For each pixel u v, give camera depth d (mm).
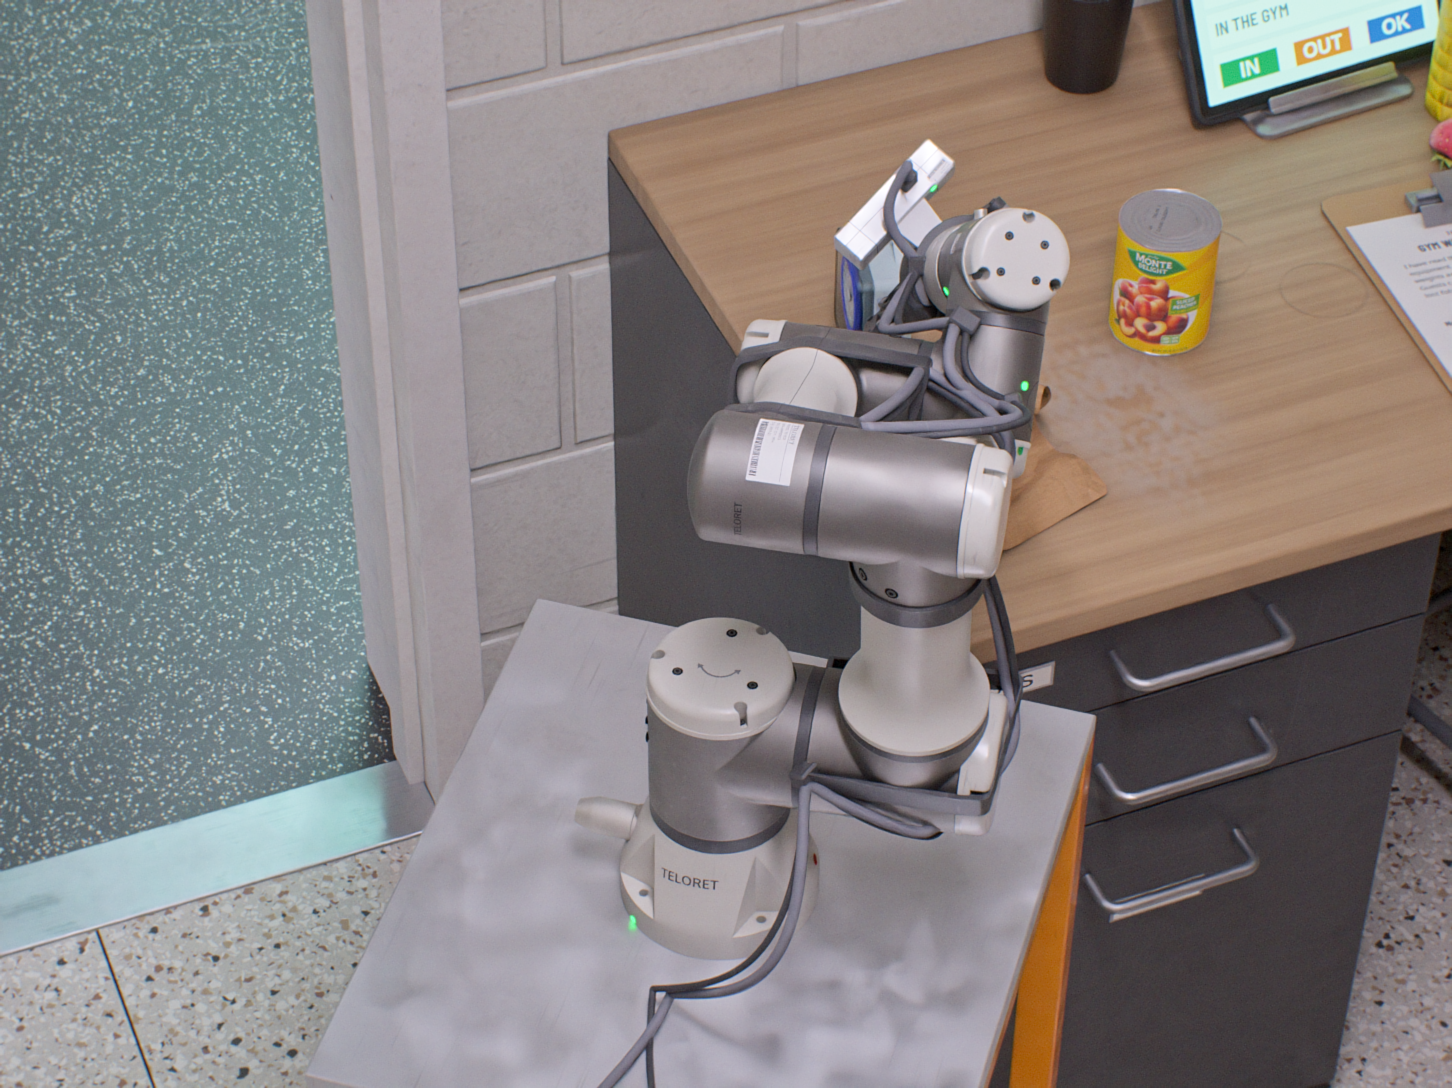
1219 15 2824
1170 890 2694
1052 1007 2572
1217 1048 2938
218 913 3231
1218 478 2555
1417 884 3262
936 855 2305
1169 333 2640
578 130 2856
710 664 2144
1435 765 3373
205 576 3559
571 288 2967
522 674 2426
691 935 2226
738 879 2208
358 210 2877
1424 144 2851
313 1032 3130
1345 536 2514
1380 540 2532
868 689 2084
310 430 3723
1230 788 2704
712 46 2854
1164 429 2594
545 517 3132
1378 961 3194
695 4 2818
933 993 2220
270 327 3847
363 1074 2172
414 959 2239
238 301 3879
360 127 2814
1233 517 2524
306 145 4089
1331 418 2604
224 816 3314
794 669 2163
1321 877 2831
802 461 1949
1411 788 3351
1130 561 2491
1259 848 2771
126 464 3682
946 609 1990
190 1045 3119
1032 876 2292
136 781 3352
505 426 3039
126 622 3510
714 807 2168
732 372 2145
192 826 3305
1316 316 2690
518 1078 2170
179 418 3736
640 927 2255
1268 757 2627
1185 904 2783
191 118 4127
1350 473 2559
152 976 3177
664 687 2130
